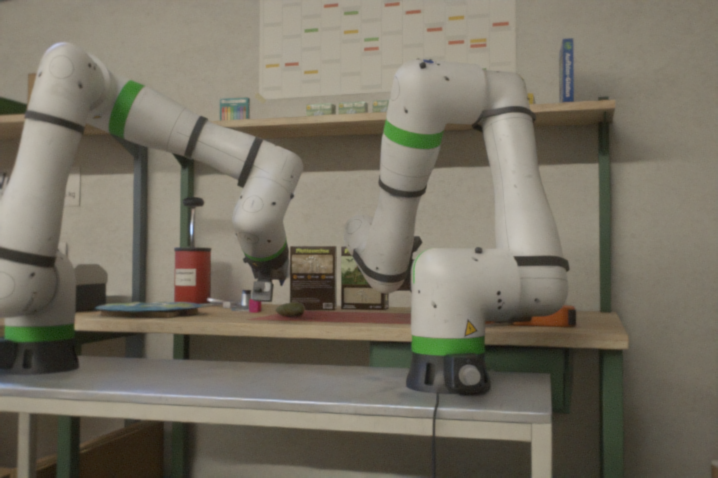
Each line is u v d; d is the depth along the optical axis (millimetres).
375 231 1646
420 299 1338
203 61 2528
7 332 1521
